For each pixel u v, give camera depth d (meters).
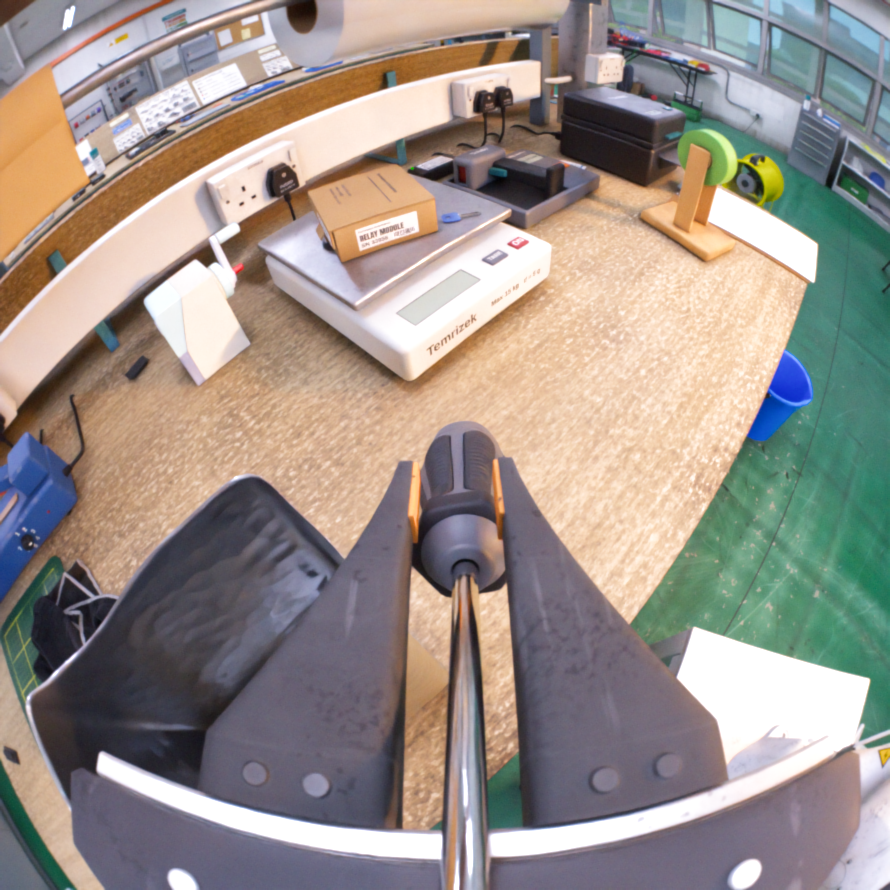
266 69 2.207
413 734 0.323
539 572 0.083
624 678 0.063
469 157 0.658
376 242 0.490
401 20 0.353
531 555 0.086
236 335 0.539
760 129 3.274
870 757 0.175
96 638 0.147
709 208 0.611
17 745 0.255
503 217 0.536
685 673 0.457
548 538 0.089
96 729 0.167
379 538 0.091
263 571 0.243
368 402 0.501
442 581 0.108
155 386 0.548
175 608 0.196
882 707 0.789
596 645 0.069
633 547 0.397
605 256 0.623
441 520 0.113
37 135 0.174
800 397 1.257
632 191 0.745
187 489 0.457
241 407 0.512
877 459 1.307
